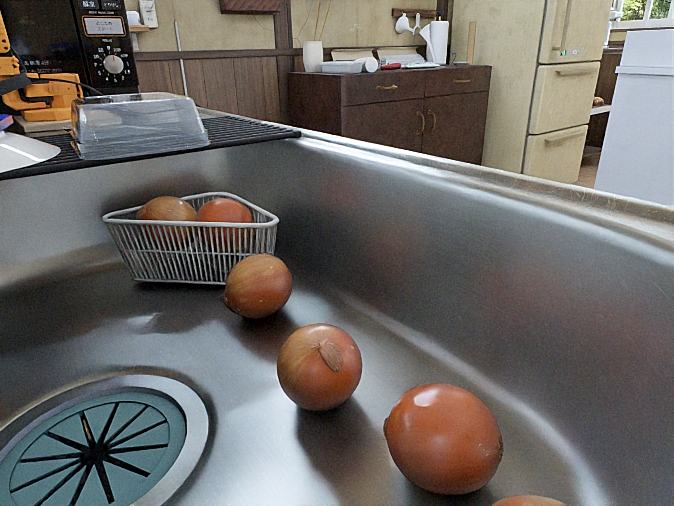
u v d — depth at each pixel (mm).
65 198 663
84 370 478
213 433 397
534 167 2830
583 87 2878
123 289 638
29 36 876
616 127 1146
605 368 330
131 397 449
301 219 657
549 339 373
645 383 299
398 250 508
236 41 2243
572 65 2727
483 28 2815
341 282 602
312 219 636
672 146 1014
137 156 527
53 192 652
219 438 391
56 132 744
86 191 677
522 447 372
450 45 3101
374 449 375
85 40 933
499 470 353
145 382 461
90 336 535
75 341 526
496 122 2912
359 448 376
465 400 318
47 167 478
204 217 600
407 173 473
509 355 411
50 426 416
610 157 1175
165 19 2027
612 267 315
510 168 2918
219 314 572
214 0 2124
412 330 507
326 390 374
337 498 335
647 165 1078
